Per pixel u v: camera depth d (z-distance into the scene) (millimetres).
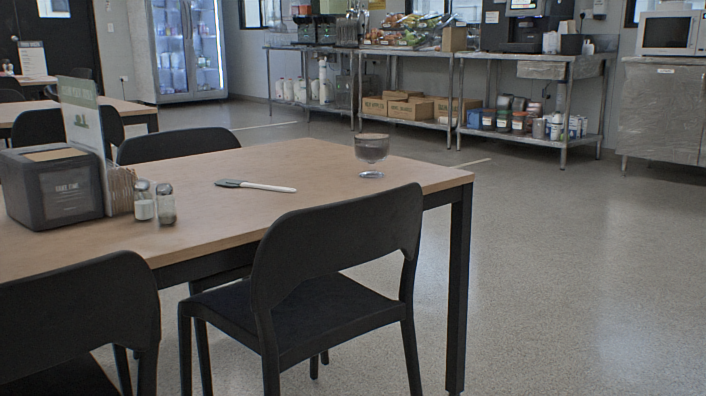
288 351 1333
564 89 5340
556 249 3174
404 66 6863
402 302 1556
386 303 1551
